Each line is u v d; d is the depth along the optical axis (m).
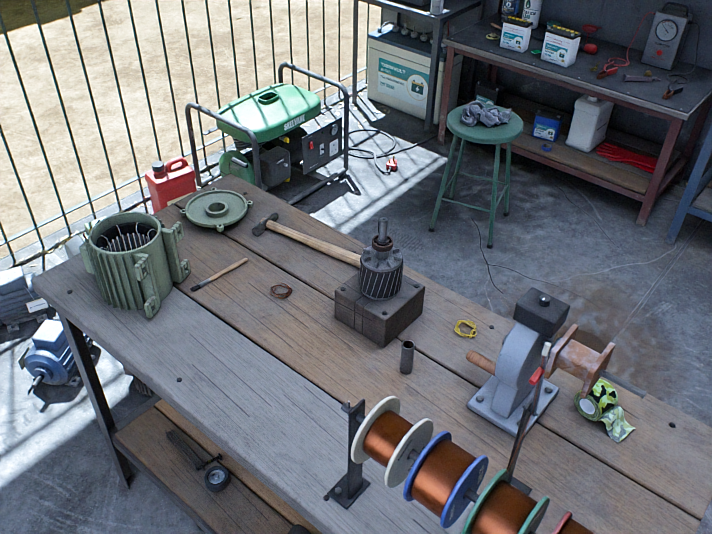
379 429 0.873
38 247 2.763
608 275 2.675
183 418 1.788
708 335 2.423
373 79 3.763
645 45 3.052
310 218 1.621
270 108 2.844
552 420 1.167
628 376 2.267
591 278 2.659
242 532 1.543
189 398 1.192
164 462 1.683
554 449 1.121
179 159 2.783
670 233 2.816
